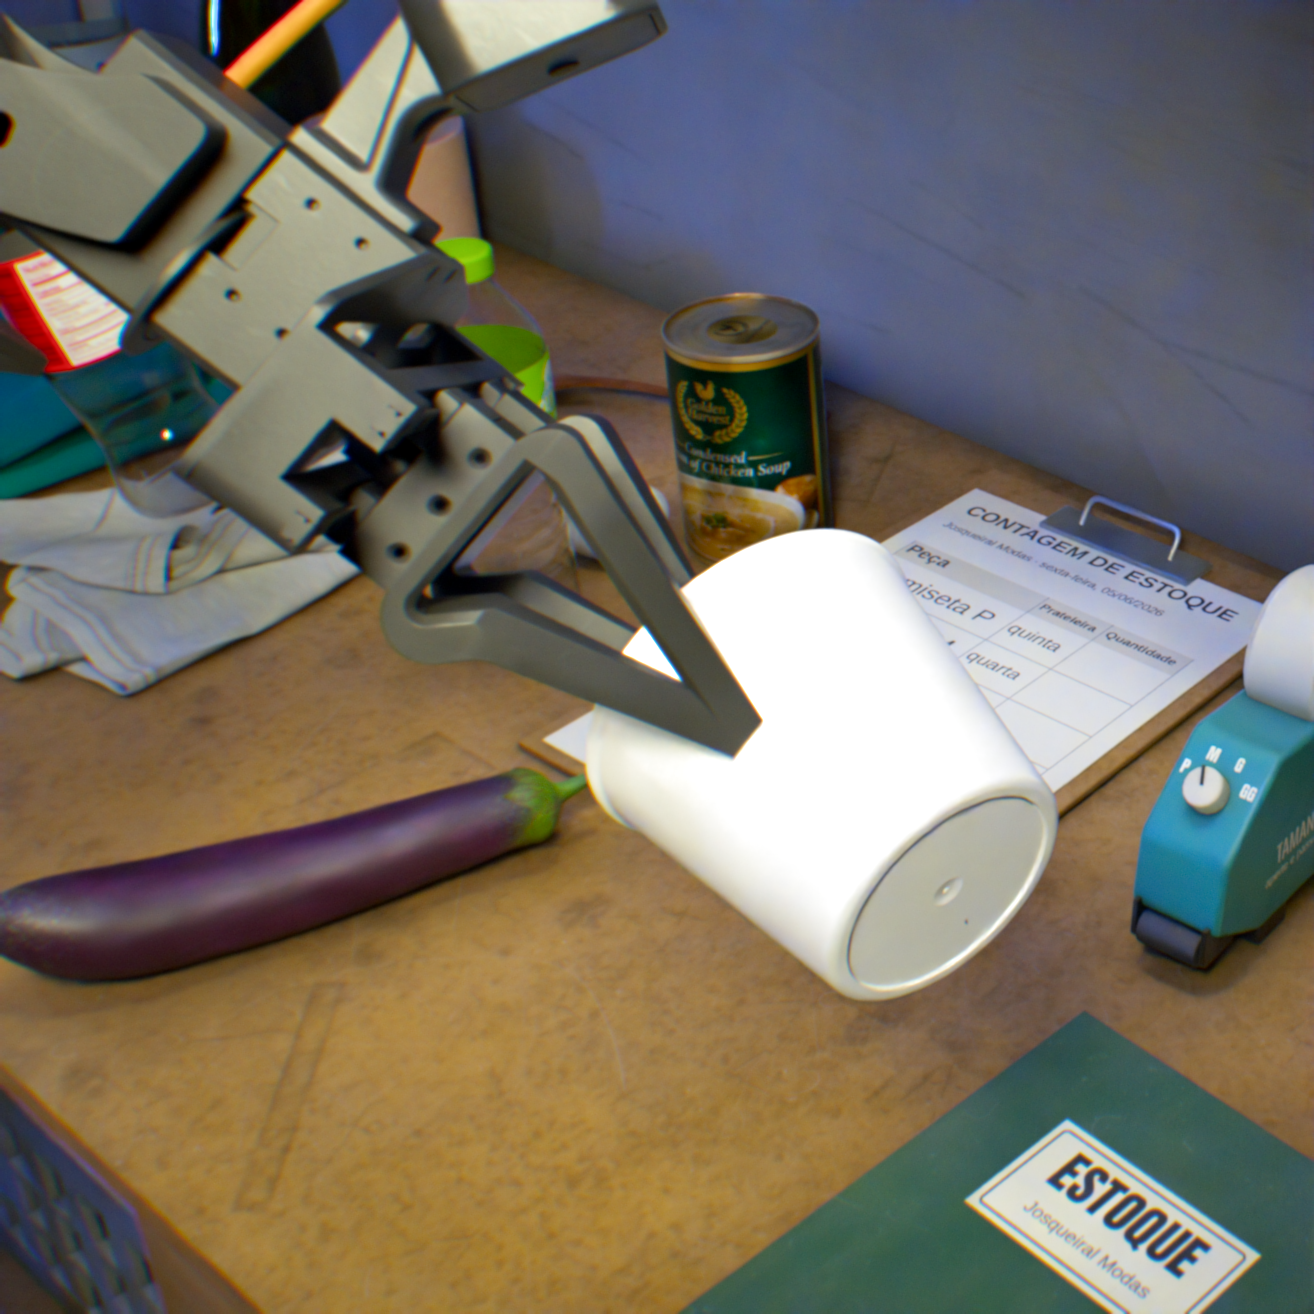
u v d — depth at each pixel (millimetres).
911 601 489
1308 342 1052
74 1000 797
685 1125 753
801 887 438
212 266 414
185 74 409
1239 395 1095
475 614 410
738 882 451
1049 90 1097
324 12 476
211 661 1000
